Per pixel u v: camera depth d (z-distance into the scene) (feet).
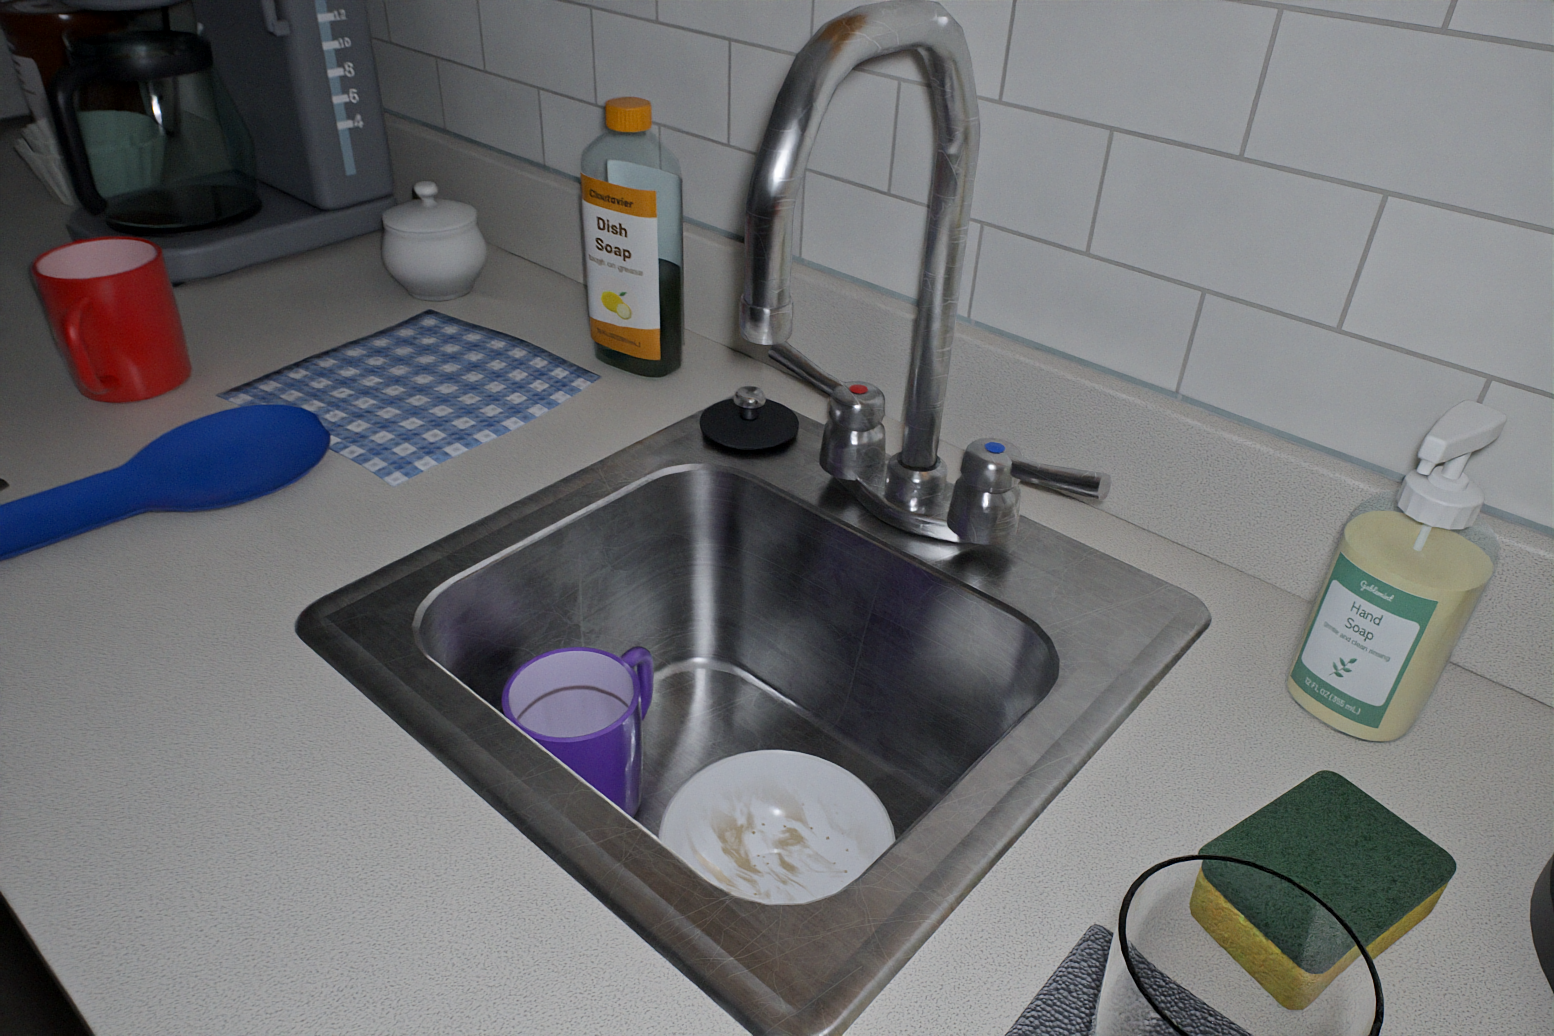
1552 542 1.867
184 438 2.416
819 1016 1.413
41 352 2.851
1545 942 1.513
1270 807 1.599
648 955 1.491
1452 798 1.764
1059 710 1.887
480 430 2.595
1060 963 1.501
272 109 3.331
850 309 2.644
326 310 3.110
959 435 2.578
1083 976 1.468
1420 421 1.962
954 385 2.528
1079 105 2.143
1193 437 2.184
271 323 3.031
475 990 1.442
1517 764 1.829
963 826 1.677
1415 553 1.741
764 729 2.565
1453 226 1.806
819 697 2.568
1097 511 2.403
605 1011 1.424
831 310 2.686
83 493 2.267
